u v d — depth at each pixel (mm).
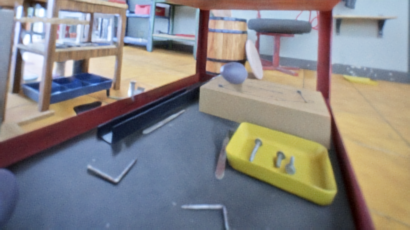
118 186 249
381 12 1841
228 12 1566
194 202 234
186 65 1899
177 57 2353
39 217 204
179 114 465
